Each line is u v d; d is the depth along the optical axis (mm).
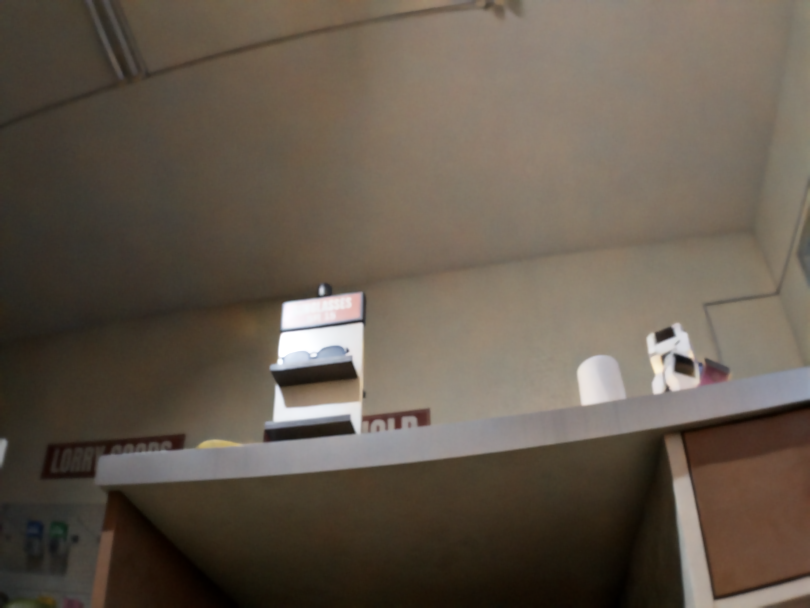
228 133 2968
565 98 2871
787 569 556
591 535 848
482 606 1039
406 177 3184
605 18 2582
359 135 3006
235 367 3518
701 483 628
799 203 2778
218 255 3513
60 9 2438
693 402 663
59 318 3841
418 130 2994
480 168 3151
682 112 2904
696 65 2720
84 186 3132
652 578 762
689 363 862
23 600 1493
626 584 958
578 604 1062
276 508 766
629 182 3209
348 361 1278
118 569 706
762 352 3005
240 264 3565
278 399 1319
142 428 3397
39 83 2684
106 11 2396
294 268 3597
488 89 2842
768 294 3167
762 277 3245
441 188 3235
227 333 3660
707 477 630
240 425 3308
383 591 973
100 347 3780
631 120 2947
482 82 2817
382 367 3360
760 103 2841
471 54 2719
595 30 2624
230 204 3268
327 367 1290
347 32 2635
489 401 3148
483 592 988
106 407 3518
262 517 784
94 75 2690
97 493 3211
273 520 790
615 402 681
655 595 746
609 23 2597
